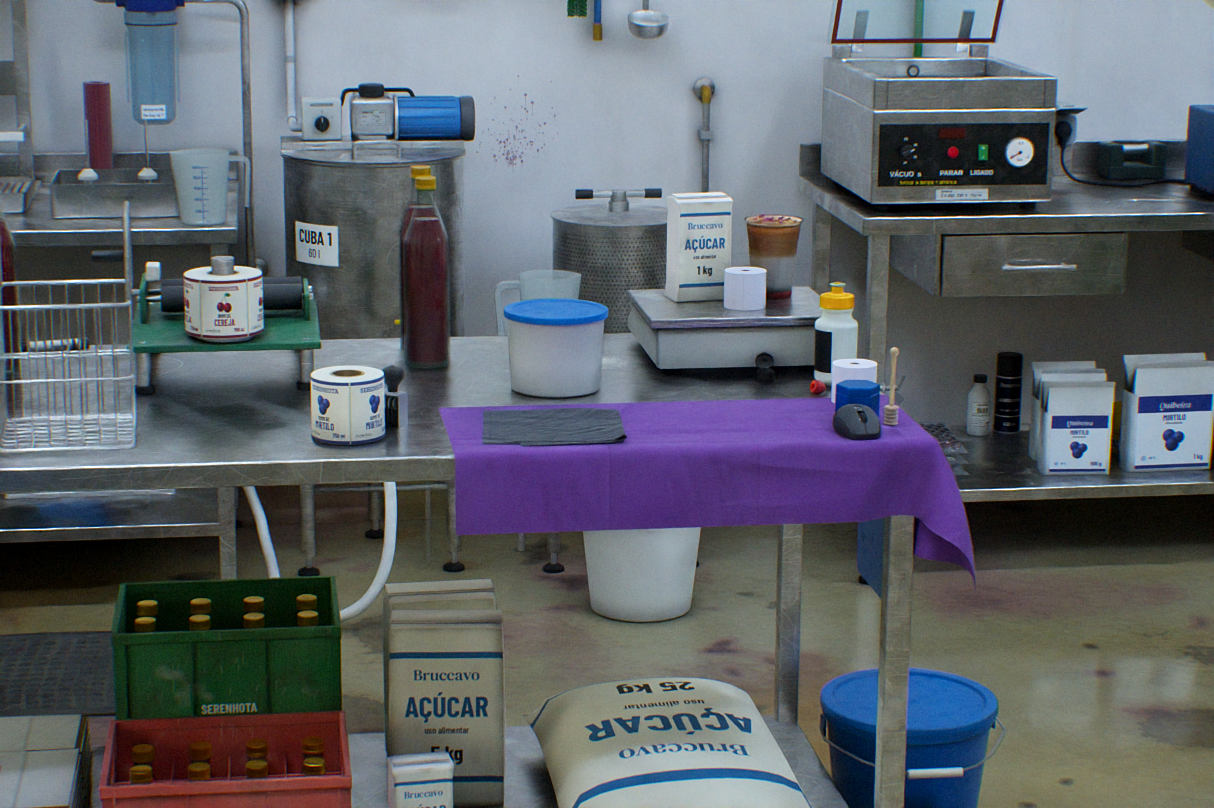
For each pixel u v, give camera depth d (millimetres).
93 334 5902
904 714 3458
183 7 5751
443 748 3795
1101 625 5323
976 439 6030
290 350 3889
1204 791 4413
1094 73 6101
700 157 6010
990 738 4661
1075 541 5944
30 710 4755
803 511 3333
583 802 3582
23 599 5444
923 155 5403
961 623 5329
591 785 3606
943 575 5668
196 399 3557
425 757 3581
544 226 5995
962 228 5396
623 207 5581
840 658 5100
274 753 3657
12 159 5762
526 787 3893
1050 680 4979
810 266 6115
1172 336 6295
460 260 5545
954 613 5396
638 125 5969
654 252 5497
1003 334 6229
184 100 5802
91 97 5624
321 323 5448
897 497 3363
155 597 3946
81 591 5503
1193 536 5993
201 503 5489
